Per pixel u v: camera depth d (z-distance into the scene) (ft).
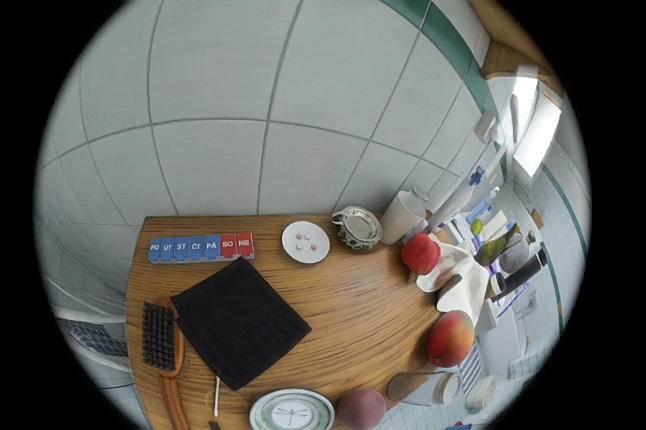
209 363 0.338
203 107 0.426
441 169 1.110
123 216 0.570
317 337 0.560
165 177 0.559
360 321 0.650
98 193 0.368
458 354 0.335
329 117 0.609
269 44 0.330
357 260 0.903
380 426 0.940
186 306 0.461
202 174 0.632
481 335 2.557
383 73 0.479
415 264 0.817
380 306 0.727
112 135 0.272
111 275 0.975
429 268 0.800
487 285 0.771
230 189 0.750
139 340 0.243
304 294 0.691
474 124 0.770
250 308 0.564
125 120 0.278
